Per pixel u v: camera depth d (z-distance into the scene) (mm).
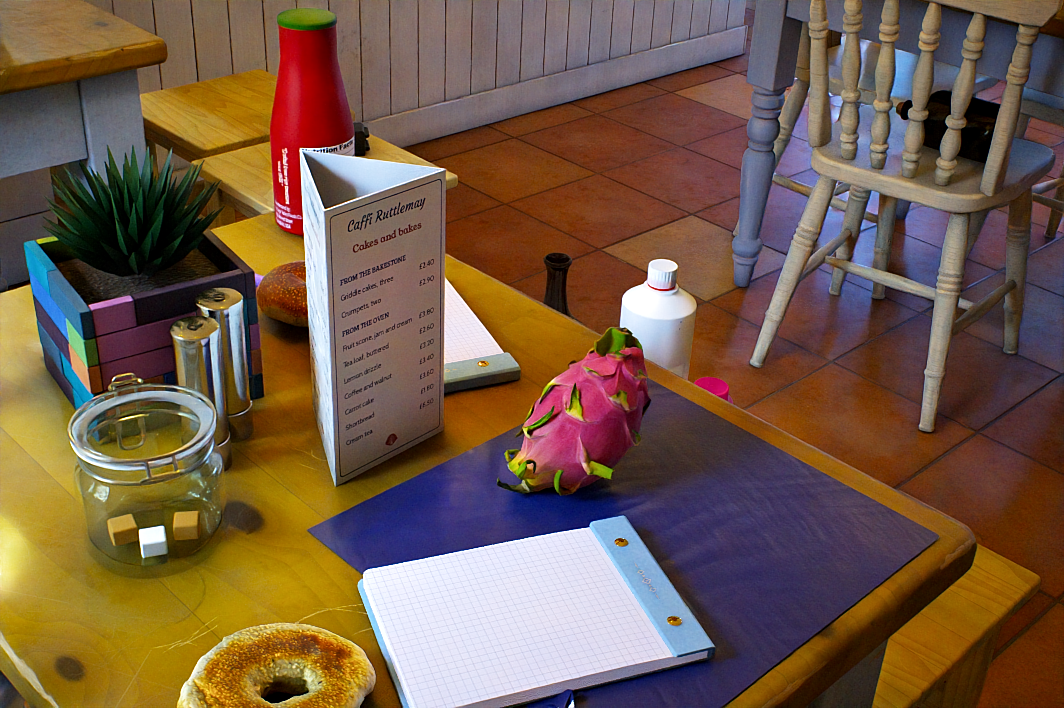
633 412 877
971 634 1249
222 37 3008
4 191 2632
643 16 3995
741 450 955
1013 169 2336
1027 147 2440
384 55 3357
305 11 1175
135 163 953
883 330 2726
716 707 729
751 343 2653
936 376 2346
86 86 1753
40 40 1741
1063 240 3173
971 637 1245
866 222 3216
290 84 1174
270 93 2517
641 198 3285
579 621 768
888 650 1225
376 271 845
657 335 1375
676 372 1406
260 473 905
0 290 2451
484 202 3219
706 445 959
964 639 1243
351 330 848
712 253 3020
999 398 2505
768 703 738
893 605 817
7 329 1064
